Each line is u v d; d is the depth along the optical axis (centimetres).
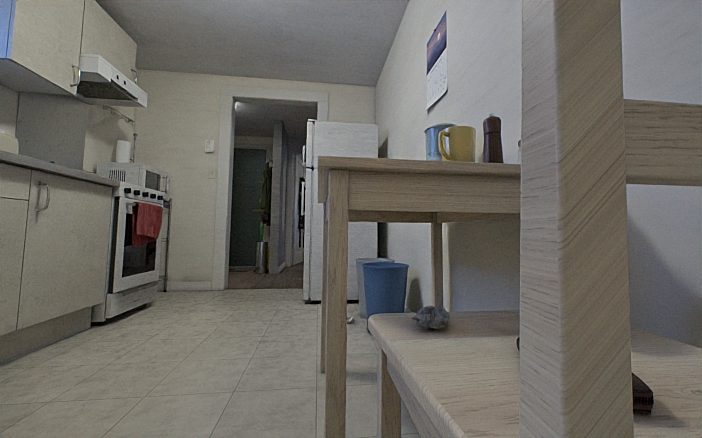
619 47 13.9
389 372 46.9
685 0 52.0
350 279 254.7
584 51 13.7
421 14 190.5
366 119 342.0
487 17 114.2
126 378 122.1
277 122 450.4
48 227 147.7
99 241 182.3
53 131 215.4
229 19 239.0
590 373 13.0
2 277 126.6
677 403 26.1
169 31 254.1
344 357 61.6
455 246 136.9
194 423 93.9
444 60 152.9
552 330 13.6
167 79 317.0
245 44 270.7
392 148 259.5
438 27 162.0
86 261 172.4
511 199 70.2
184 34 257.8
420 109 188.7
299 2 220.6
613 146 13.6
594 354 13.0
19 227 133.3
